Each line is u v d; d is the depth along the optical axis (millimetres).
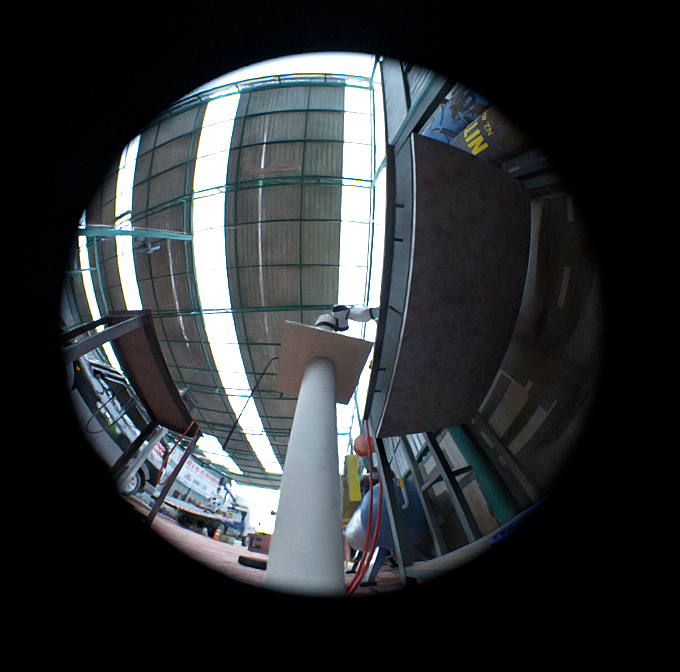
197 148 2411
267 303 4306
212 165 2734
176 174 2589
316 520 162
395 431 644
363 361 654
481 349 515
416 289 438
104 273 3130
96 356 4004
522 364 536
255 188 3085
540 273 432
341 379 682
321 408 404
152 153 1976
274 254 3858
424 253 404
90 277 2894
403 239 452
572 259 266
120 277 3363
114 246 2894
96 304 3357
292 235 3741
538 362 448
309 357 643
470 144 349
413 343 495
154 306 3973
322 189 3345
